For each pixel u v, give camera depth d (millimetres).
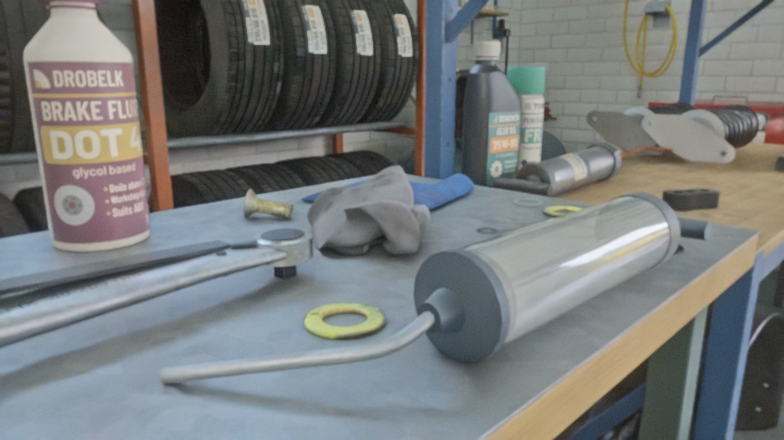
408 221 477
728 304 664
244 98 1860
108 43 486
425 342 337
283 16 1942
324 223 531
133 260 458
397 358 318
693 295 449
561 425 311
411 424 259
